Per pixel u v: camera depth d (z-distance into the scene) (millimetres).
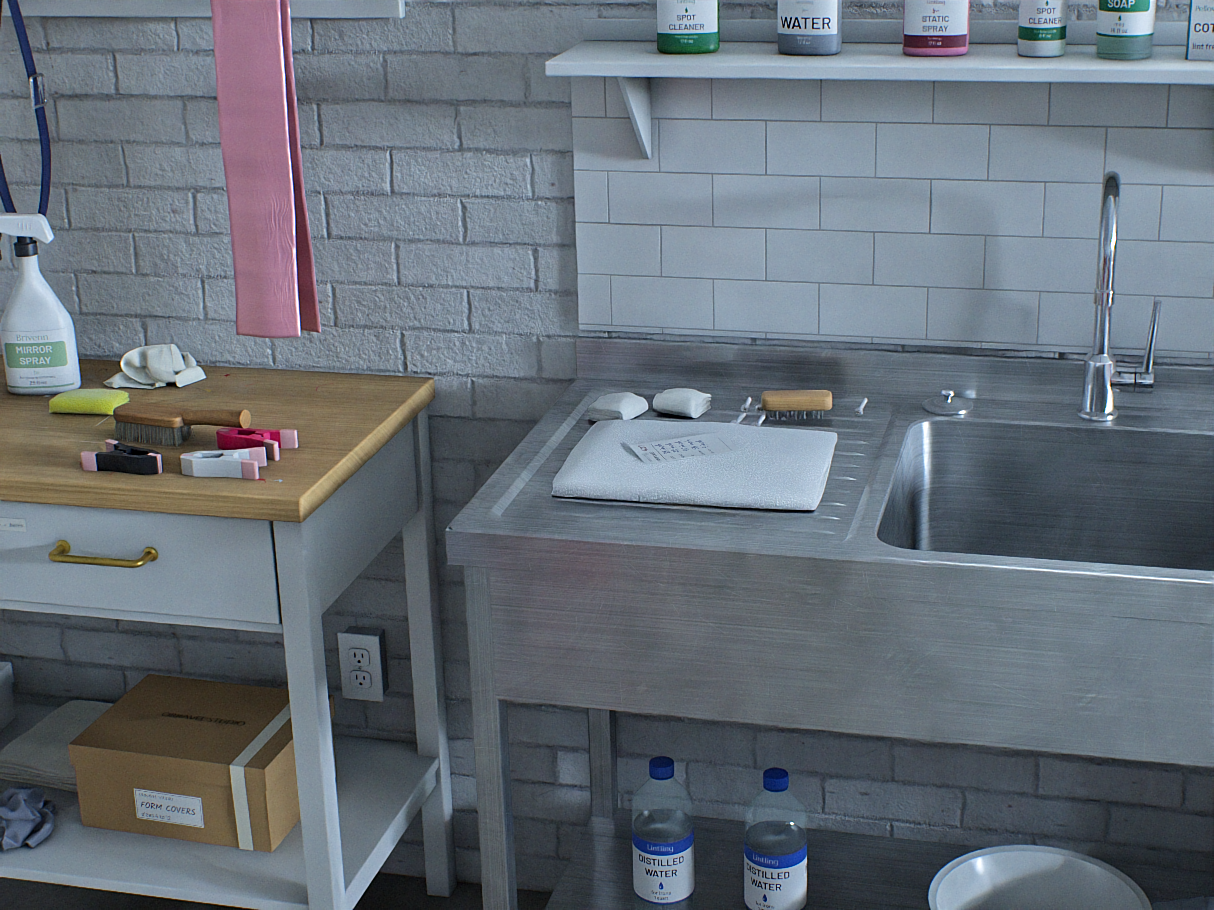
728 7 2601
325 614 3088
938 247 2627
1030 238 2592
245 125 2706
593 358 2786
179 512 2481
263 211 2743
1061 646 2133
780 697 2242
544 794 3100
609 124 2685
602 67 2466
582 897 2786
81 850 2832
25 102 2914
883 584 2155
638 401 2634
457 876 3197
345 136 2802
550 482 2423
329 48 2763
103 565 2513
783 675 2232
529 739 3072
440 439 2930
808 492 2313
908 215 2623
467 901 3144
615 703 2300
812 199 2649
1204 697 2112
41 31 2867
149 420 2627
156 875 2762
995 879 2691
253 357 2963
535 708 3049
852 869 2836
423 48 2728
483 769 2398
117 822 2875
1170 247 2550
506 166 2756
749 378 2736
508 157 2751
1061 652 2136
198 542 2512
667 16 2494
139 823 2863
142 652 3204
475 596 2317
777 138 2632
